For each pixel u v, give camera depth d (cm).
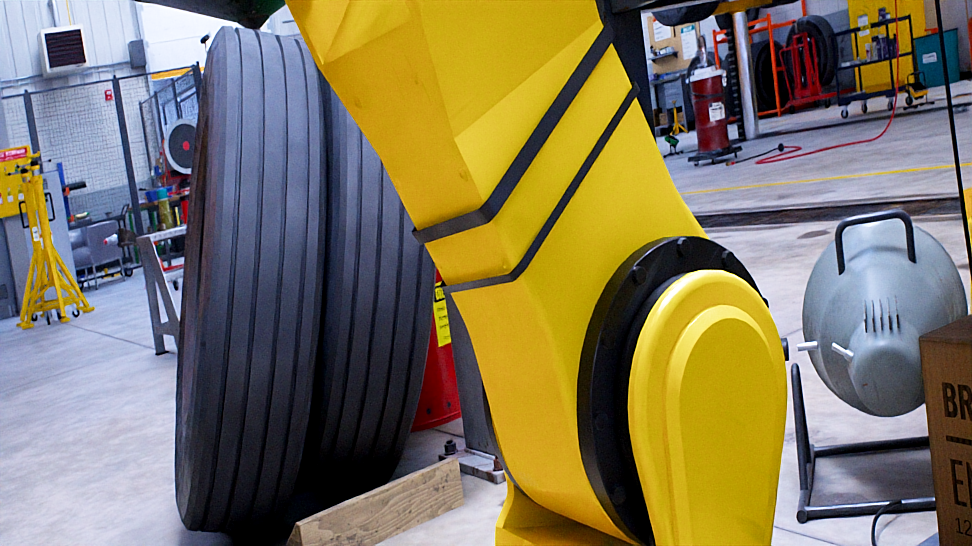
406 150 58.0
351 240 237.9
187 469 240.9
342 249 238.0
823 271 220.2
